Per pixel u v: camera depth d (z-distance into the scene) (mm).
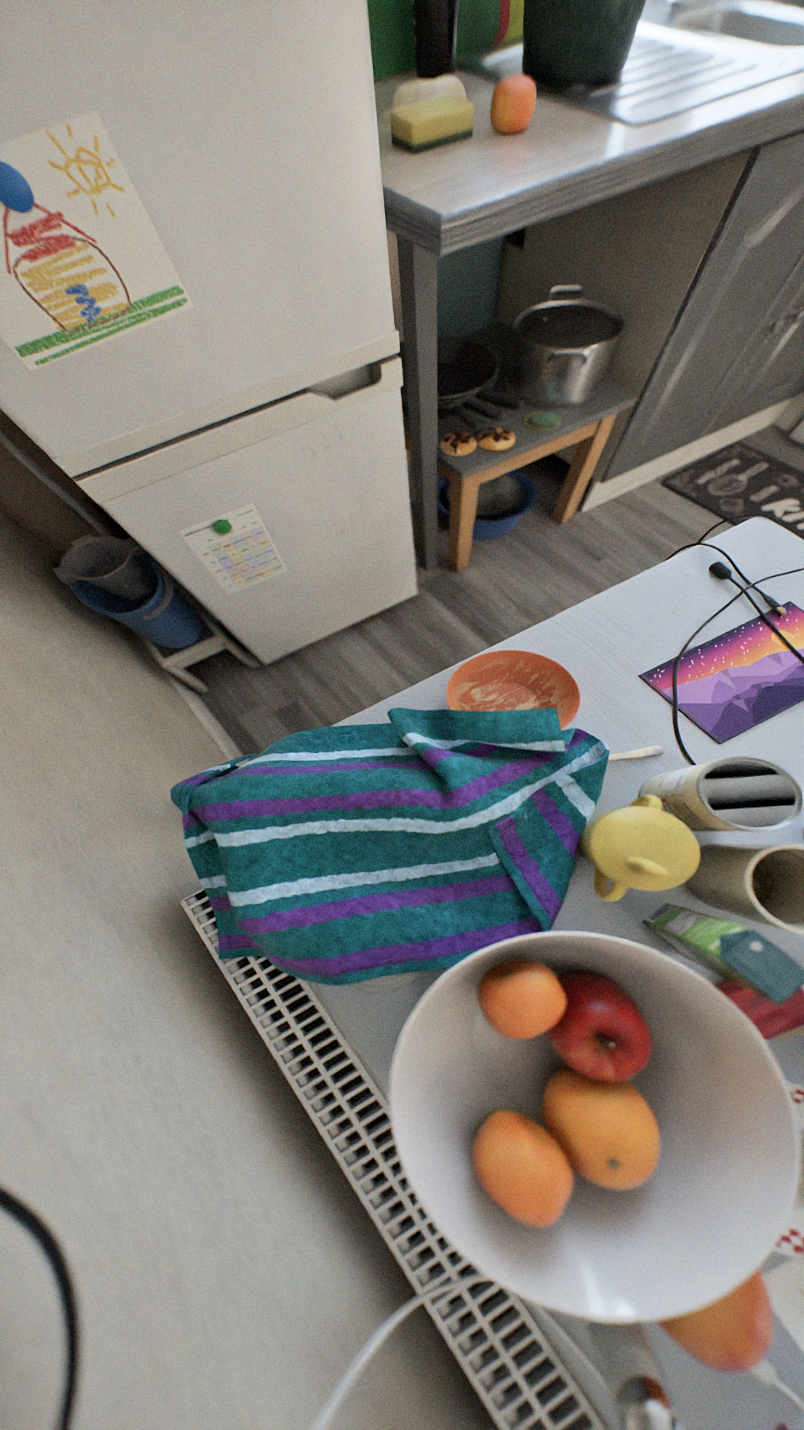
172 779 767
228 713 1313
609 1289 254
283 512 840
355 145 465
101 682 823
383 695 1308
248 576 945
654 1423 239
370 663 1351
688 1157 300
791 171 761
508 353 1176
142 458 635
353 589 1176
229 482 733
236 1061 415
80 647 866
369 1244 387
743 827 326
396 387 726
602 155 612
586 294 1047
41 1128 255
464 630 1377
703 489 1530
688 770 374
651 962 319
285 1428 246
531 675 470
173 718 1025
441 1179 282
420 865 417
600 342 1059
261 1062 441
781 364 1272
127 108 380
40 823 431
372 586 1207
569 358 969
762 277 943
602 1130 284
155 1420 209
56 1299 211
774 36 785
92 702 728
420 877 416
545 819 424
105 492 652
